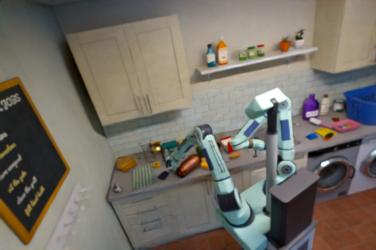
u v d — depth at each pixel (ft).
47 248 3.059
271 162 3.352
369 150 6.915
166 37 5.019
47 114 3.937
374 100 7.962
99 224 5.003
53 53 4.718
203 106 7.117
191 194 6.294
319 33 6.437
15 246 2.602
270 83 7.178
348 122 6.737
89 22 5.509
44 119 3.808
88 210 4.633
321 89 7.638
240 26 6.213
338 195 7.695
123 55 5.004
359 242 6.315
